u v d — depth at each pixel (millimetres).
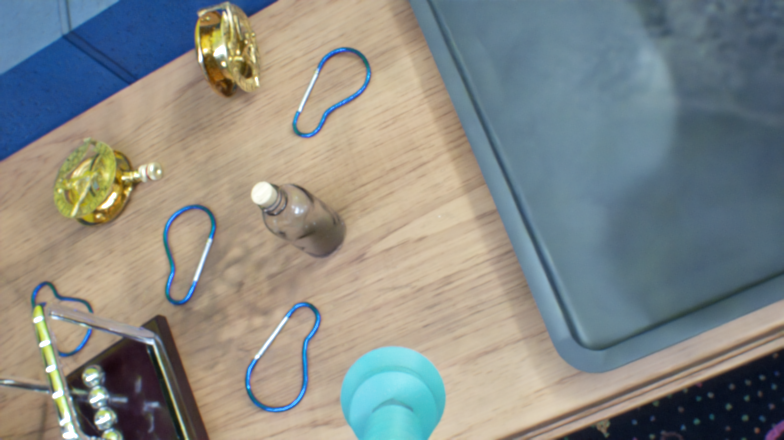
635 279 493
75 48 661
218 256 624
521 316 517
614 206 512
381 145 598
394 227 573
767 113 493
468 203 557
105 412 560
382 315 555
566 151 537
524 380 504
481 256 541
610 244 506
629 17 550
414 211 571
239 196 634
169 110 692
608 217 512
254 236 616
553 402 492
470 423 508
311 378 560
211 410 583
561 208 526
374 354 232
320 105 632
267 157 635
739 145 493
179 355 606
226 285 612
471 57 588
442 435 512
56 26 650
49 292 681
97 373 576
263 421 564
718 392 1247
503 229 541
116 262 662
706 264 479
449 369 525
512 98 565
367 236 579
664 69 528
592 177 524
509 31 583
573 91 549
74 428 450
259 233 616
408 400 218
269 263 604
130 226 668
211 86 618
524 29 578
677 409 1262
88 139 677
